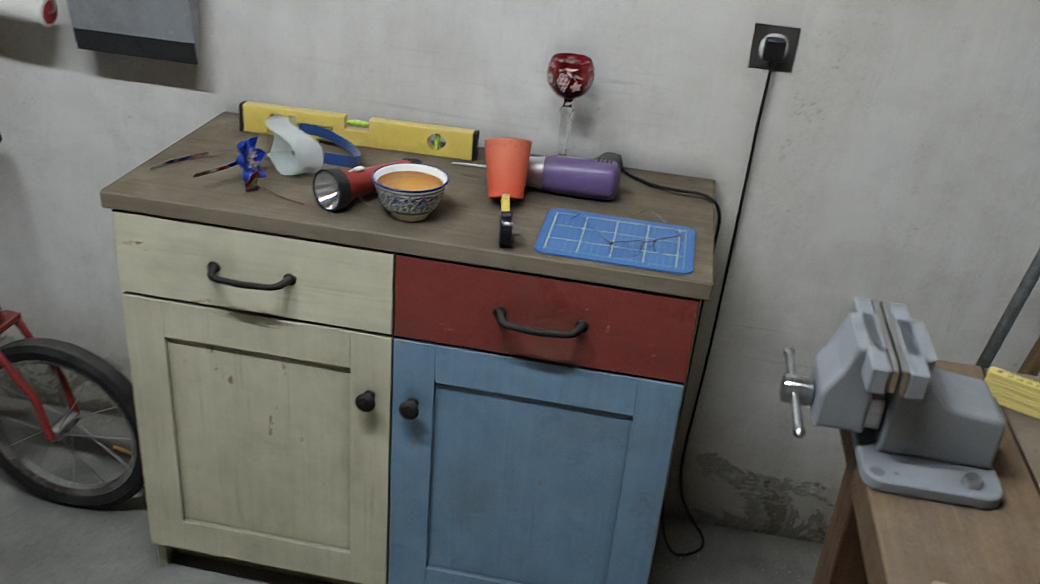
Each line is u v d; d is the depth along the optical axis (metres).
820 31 1.670
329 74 1.860
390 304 1.543
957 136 1.707
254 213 1.512
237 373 1.668
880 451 0.959
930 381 0.880
